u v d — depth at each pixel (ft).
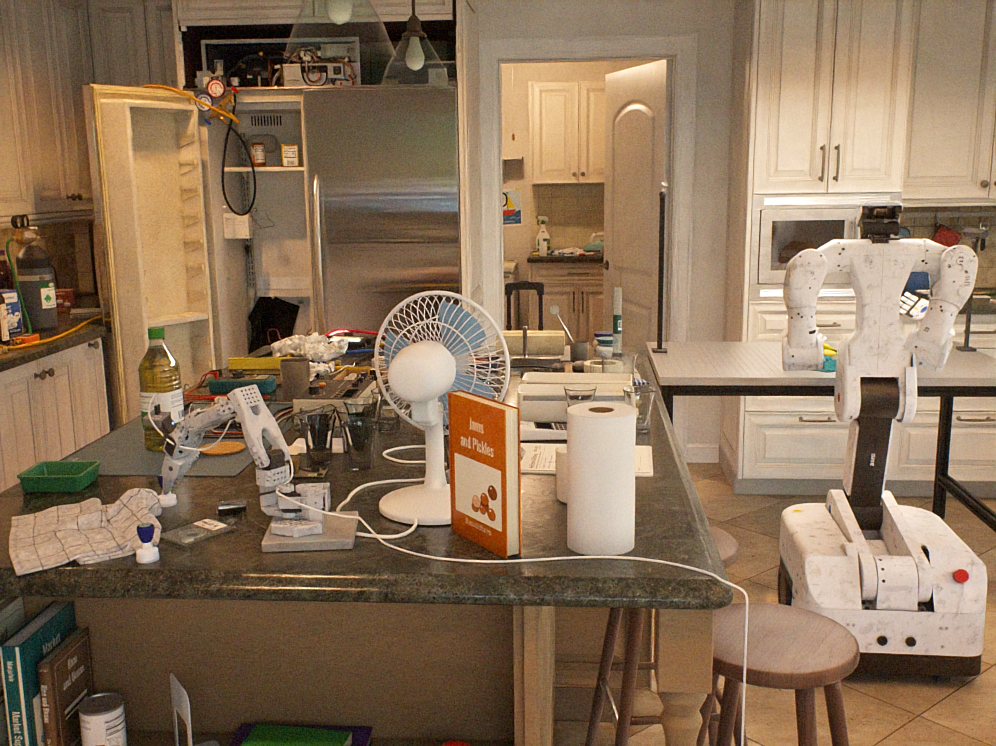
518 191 26.048
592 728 8.991
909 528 10.637
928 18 15.165
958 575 9.940
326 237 15.307
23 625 5.960
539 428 7.803
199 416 5.990
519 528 5.471
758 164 14.891
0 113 13.734
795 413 15.548
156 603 6.257
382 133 14.937
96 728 5.961
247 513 6.252
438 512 6.020
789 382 12.117
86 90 13.653
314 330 15.824
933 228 16.815
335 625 6.190
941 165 15.555
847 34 14.438
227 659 6.293
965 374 12.120
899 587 9.967
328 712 6.309
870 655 10.093
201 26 14.950
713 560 5.480
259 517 6.176
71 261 17.911
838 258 10.626
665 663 5.269
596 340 11.666
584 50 16.680
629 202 18.951
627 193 19.018
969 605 9.918
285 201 16.911
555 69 25.393
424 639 6.161
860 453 10.968
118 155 13.808
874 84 14.540
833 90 14.594
